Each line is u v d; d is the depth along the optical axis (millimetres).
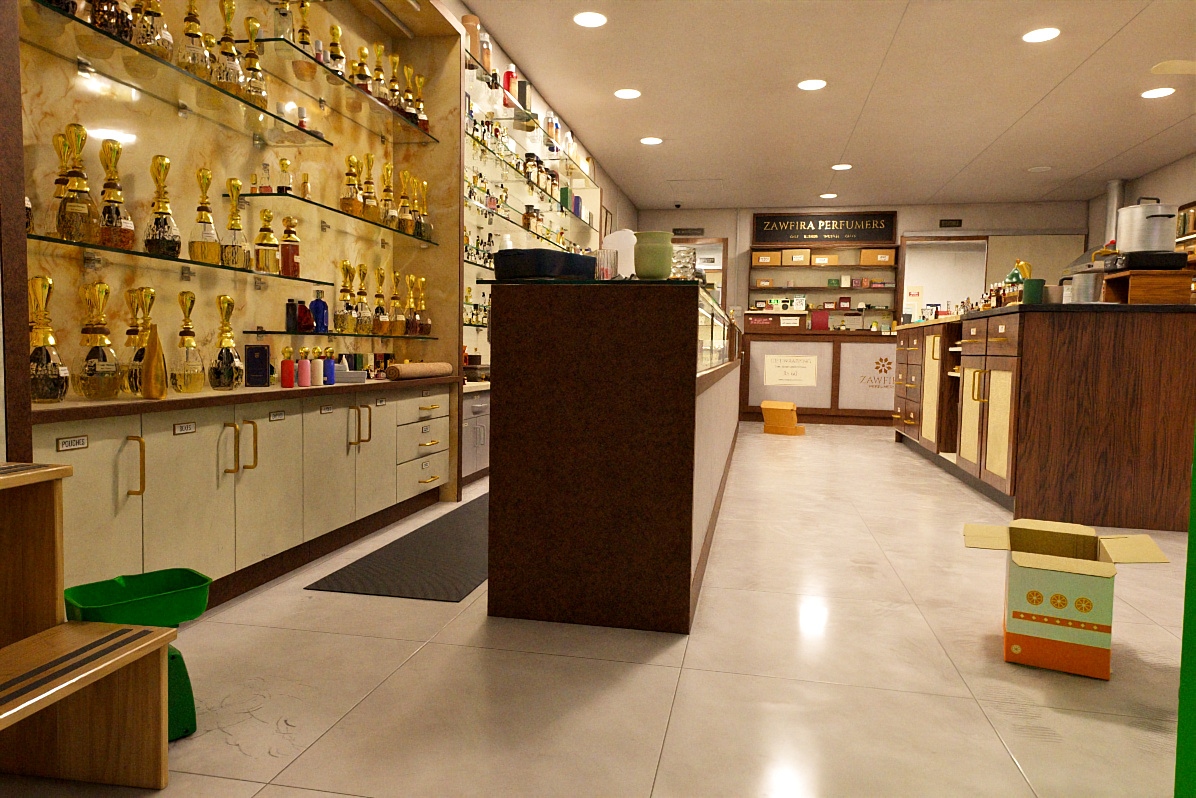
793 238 9815
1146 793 1263
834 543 2838
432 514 3187
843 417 7523
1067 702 1581
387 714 1464
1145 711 1553
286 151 2655
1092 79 5186
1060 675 1713
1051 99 5592
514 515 1971
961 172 7839
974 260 12889
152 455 1752
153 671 1202
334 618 1967
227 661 1696
